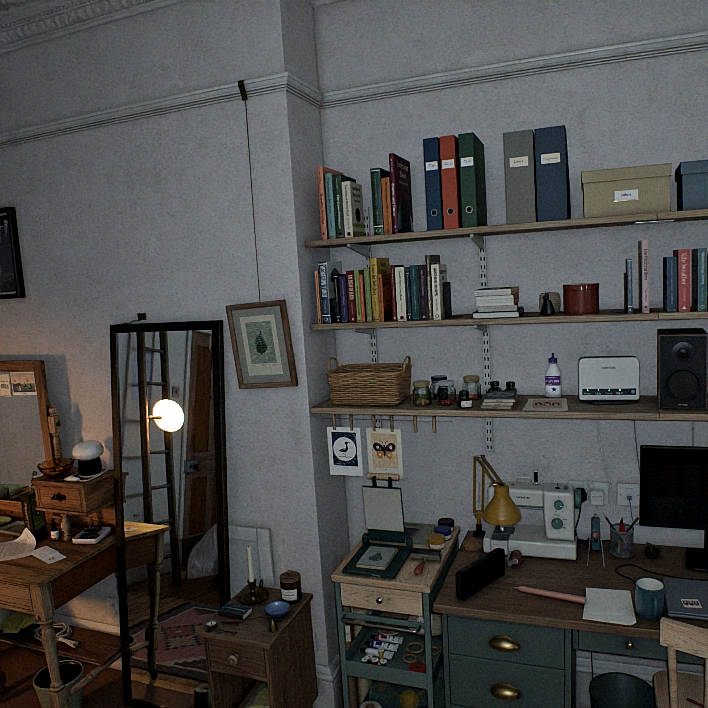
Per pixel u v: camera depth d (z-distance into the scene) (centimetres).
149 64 240.5
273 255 232.9
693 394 193.8
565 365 231.0
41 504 263.5
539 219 203.6
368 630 243.3
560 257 226.3
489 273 236.2
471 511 252.0
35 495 267.0
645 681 220.5
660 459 209.1
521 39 220.3
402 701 236.6
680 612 177.0
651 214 191.4
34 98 263.2
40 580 229.3
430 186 214.8
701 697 183.4
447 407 223.0
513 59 222.2
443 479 254.3
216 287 243.6
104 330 266.6
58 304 274.0
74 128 256.2
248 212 234.1
